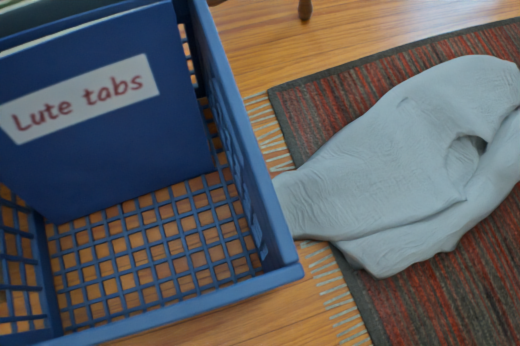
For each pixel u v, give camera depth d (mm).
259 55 638
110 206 538
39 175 410
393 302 495
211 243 519
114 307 488
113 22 296
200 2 324
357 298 496
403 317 488
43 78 310
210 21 316
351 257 488
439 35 664
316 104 601
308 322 489
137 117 401
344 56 644
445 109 533
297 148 572
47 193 443
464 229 502
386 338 478
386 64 635
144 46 330
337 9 683
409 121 552
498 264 515
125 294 495
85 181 455
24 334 374
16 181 401
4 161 368
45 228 522
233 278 502
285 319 490
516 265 515
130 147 438
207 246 517
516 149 498
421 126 551
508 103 549
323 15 676
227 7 676
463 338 477
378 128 543
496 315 488
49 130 362
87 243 512
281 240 252
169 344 474
